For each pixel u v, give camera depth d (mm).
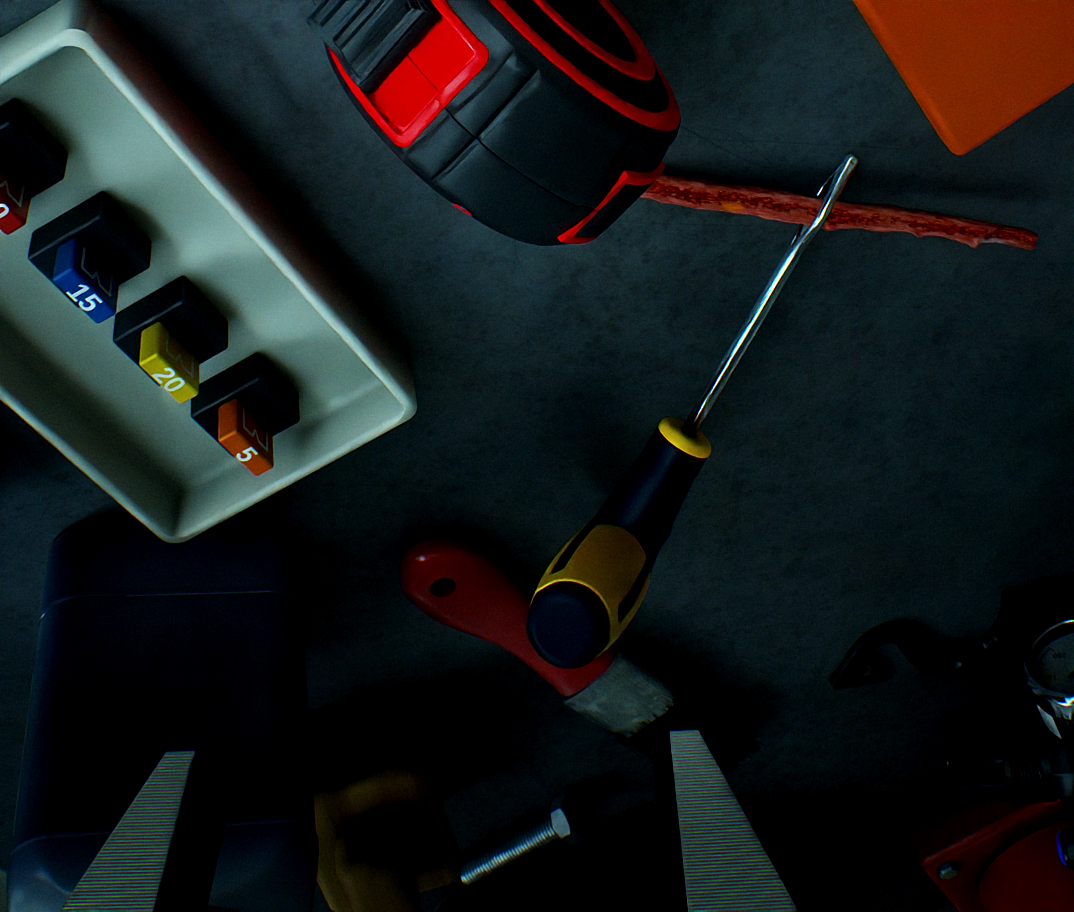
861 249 442
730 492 485
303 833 360
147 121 348
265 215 378
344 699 499
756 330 424
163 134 350
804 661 541
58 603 410
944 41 332
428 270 413
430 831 491
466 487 459
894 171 430
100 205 369
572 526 478
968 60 336
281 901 351
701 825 141
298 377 418
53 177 356
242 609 417
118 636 401
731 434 471
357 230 402
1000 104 344
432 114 293
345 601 475
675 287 435
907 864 632
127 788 361
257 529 444
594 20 330
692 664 528
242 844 353
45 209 374
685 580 503
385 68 299
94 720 376
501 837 559
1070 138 438
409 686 502
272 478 415
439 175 297
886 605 534
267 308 404
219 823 154
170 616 410
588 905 547
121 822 144
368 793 473
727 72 400
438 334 426
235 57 368
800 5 394
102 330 397
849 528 507
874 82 412
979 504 515
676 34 391
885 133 422
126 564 423
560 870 557
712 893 134
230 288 398
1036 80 343
